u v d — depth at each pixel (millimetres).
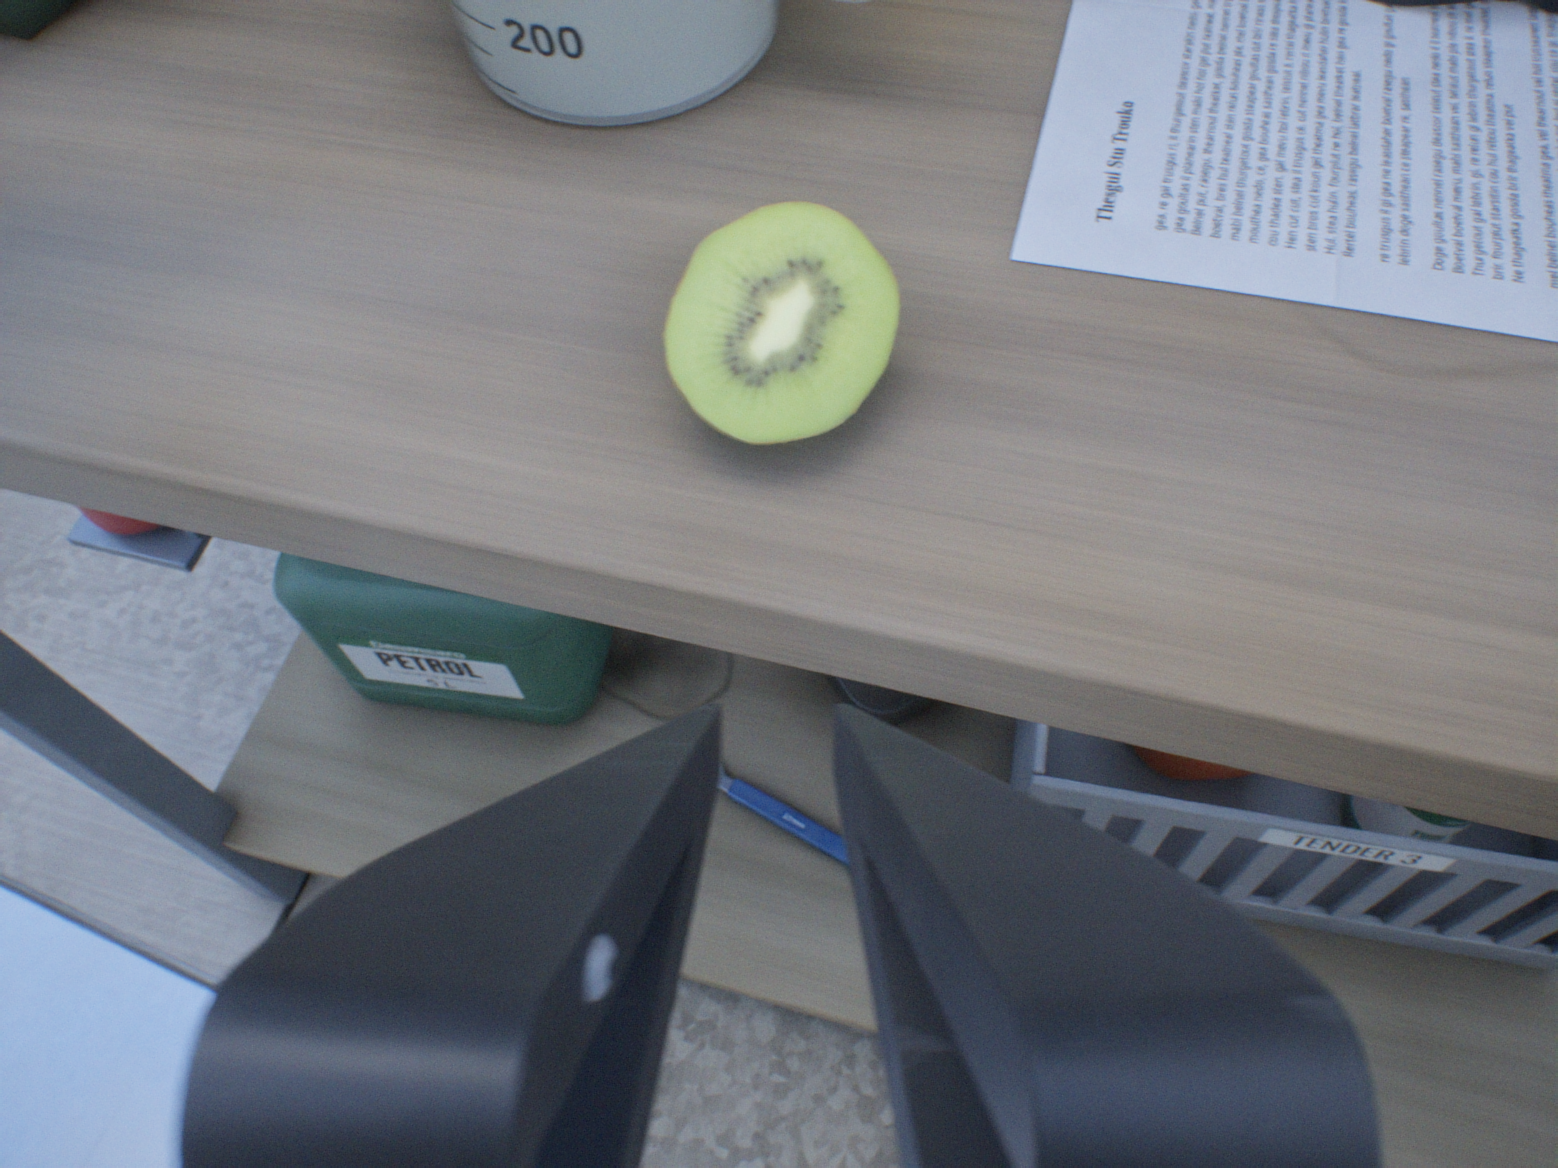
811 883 943
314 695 1061
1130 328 318
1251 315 317
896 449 302
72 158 384
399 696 1018
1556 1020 855
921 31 388
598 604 308
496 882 87
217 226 362
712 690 1036
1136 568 280
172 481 316
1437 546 277
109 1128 258
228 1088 67
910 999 112
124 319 344
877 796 114
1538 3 371
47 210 372
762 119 371
